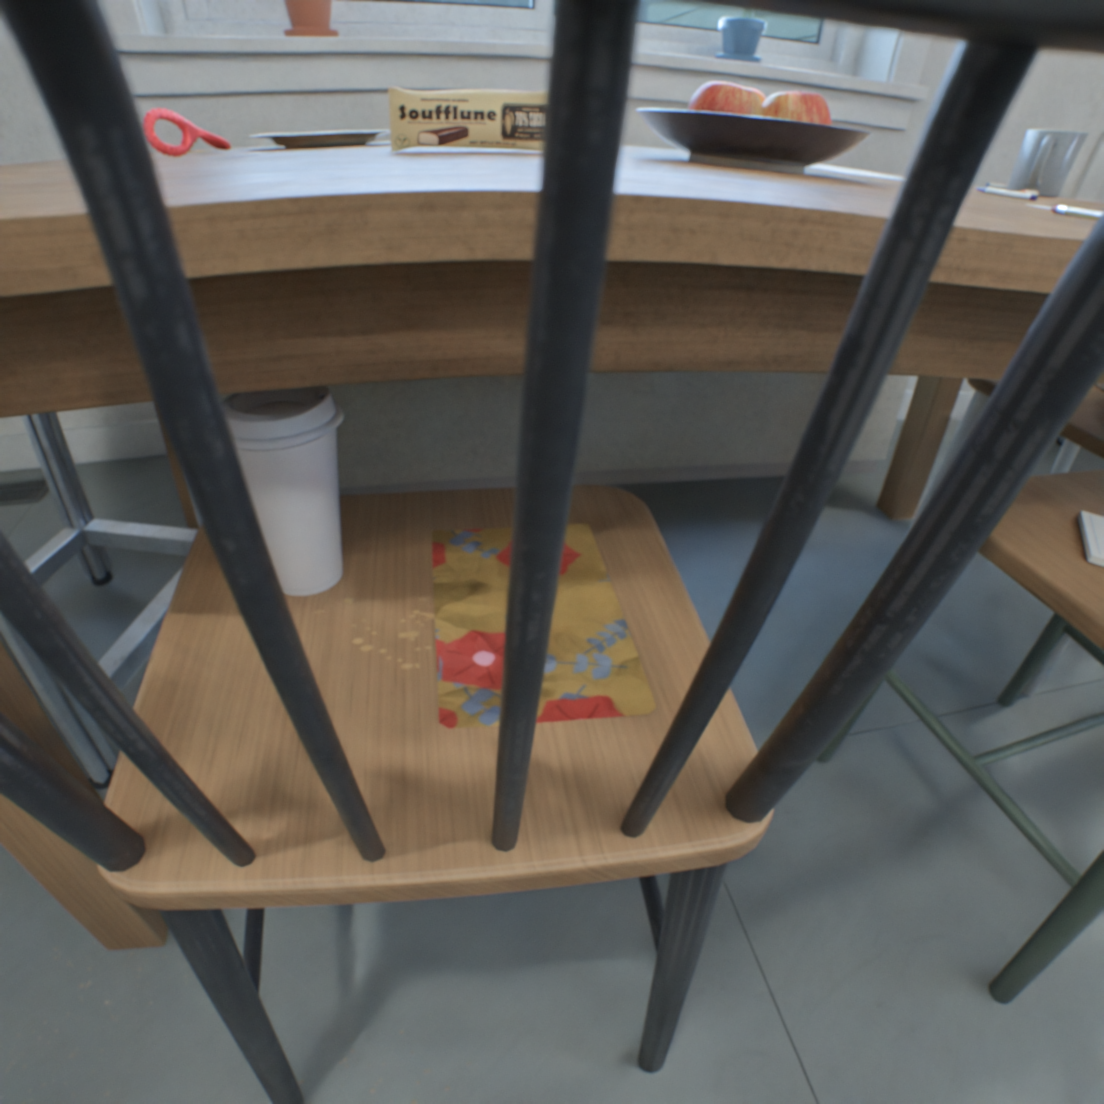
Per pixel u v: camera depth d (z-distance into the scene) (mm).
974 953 699
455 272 342
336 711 413
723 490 1585
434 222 268
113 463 1622
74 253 244
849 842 832
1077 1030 630
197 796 267
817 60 1472
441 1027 638
